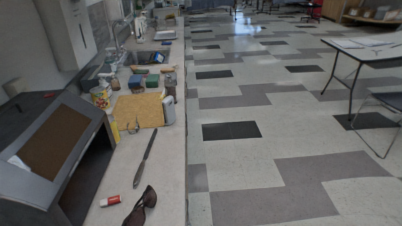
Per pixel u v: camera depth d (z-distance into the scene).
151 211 0.630
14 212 0.453
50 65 1.028
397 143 2.050
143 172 0.755
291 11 8.446
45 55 0.989
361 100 2.731
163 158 0.805
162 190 0.688
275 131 2.320
